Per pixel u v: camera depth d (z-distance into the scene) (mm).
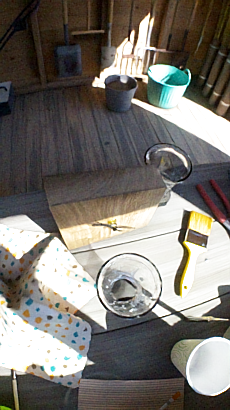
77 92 2020
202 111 2028
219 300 366
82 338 313
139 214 359
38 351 299
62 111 1868
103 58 1816
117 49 1875
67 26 1486
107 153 1661
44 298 285
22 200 436
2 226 400
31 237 392
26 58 1723
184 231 429
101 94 2023
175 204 457
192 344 261
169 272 388
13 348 279
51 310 283
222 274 390
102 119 1843
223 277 387
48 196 243
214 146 1799
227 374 229
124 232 417
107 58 1821
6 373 281
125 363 308
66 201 247
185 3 1518
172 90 1739
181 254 406
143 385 288
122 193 275
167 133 1818
